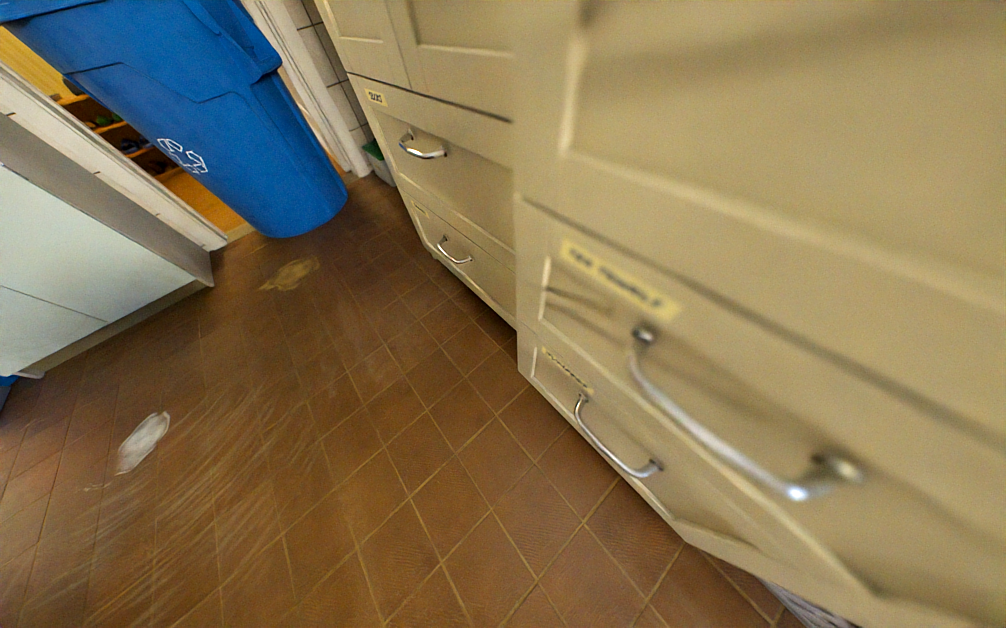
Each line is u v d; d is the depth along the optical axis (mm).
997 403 91
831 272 104
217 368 934
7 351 922
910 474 125
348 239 1277
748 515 255
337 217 1409
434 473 649
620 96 130
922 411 108
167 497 705
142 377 960
